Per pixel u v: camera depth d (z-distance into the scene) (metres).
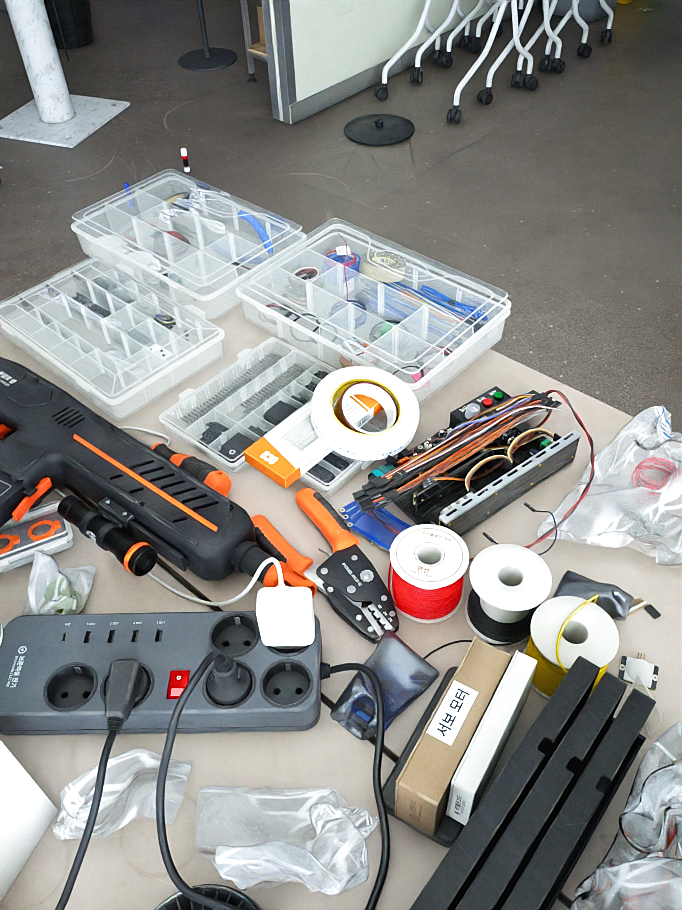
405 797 0.565
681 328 2.185
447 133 3.087
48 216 2.745
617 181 2.773
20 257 2.565
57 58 3.125
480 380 0.971
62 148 3.117
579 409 0.929
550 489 0.844
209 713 0.641
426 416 0.930
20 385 0.915
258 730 0.663
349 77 3.323
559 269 2.406
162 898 0.582
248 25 3.358
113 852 0.605
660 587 0.754
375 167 2.911
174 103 3.384
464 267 2.433
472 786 0.549
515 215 2.637
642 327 2.194
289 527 0.821
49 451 0.832
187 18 4.149
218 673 0.629
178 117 3.282
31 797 0.586
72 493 0.865
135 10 4.271
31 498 0.810
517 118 3.158
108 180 2.915
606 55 3.585
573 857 0.587
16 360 1.031
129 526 0.779
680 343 2.140
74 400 0.897
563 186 2.762
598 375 2.060
